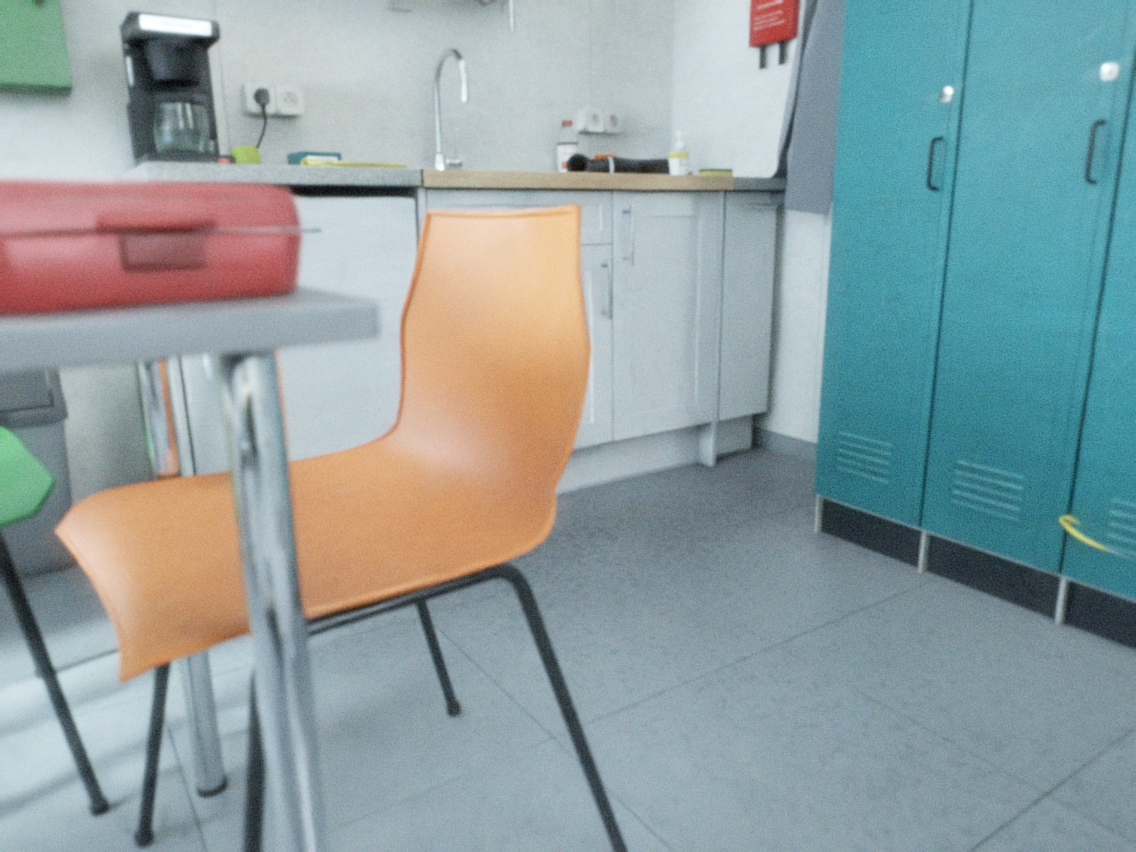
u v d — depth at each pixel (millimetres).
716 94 2805
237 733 1297
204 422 1754
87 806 1138
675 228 2387
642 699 1374
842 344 1911
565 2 2675
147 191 489
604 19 2768
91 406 2150
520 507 903
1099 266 1430
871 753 1228
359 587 733
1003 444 1622
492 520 912
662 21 2899
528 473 925
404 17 2398
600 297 2278
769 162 2654
